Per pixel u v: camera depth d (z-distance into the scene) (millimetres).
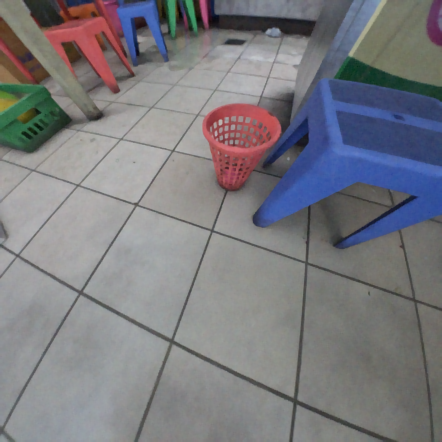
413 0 175
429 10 176
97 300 317
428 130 164
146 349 276
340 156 154
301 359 262
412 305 291
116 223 400
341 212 394
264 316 294
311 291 312
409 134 160
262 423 227
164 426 229
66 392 248
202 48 1047
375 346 265
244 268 337
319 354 264
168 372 260
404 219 204
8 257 365
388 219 215
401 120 172
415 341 264
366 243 354
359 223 378
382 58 246
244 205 412
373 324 280
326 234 367
